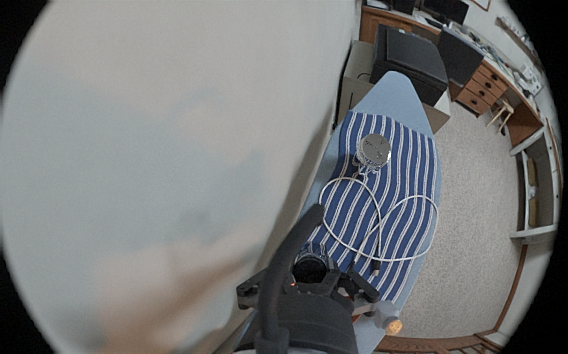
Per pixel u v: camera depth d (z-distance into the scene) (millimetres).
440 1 445
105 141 58
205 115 123
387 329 179
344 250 336
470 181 889
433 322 614
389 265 296
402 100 405
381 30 536
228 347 440
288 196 503
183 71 88
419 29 984
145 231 99
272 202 374
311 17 214
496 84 474
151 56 63
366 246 325
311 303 80
